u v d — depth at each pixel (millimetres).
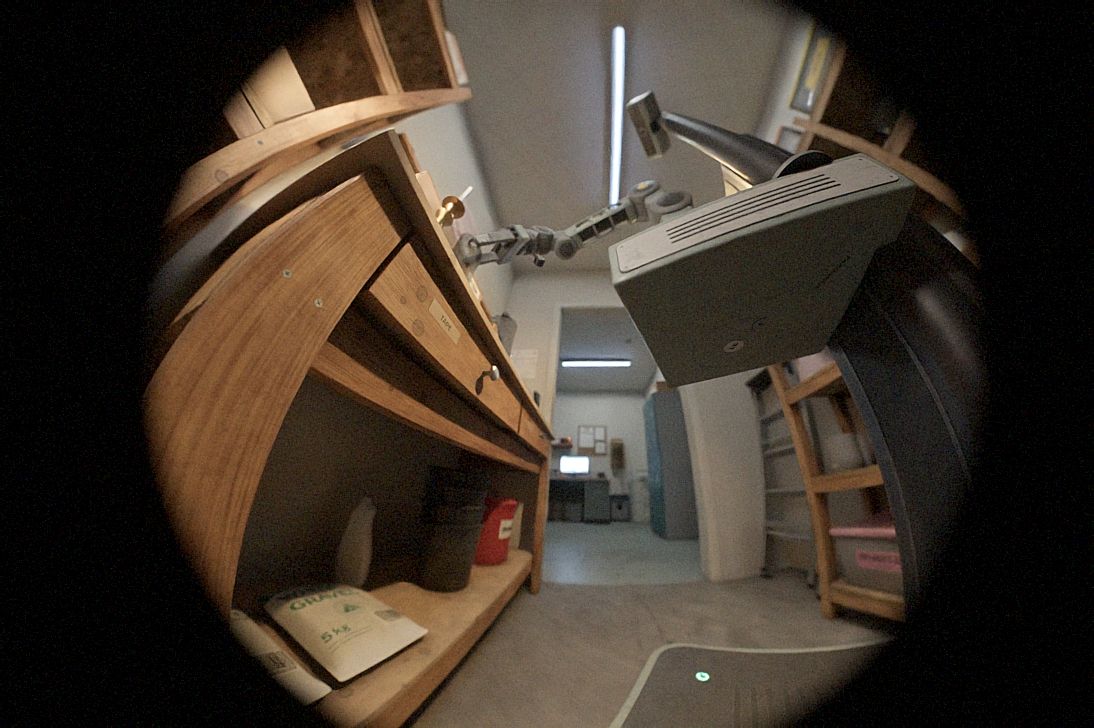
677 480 2328
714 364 338
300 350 135
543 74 953
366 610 265
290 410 436
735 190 411
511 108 1131
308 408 490
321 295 151
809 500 617
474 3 565
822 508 571
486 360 502
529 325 2011
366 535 477
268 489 344
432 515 597
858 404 213
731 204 177
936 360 89
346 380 209
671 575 1114
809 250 152
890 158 253
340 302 171
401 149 182
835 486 523
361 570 421
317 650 147
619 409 4843
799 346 277
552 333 1919
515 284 2340
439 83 482
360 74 255
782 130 619
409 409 312
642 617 690
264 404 106
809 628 373
